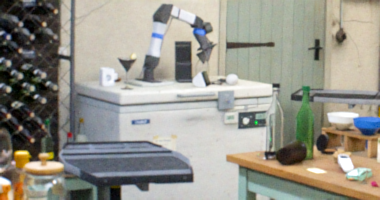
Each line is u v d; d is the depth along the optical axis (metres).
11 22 5.271
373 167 3.805
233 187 5.856
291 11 6.911
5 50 5.334
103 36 5.969
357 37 7.330
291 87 6.955
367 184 3.482
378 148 3.899
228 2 6.561
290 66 6.937
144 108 5.426
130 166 4.015
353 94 6.865
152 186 5.488
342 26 7.193
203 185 5.714
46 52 5.633
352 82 7.327
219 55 6.525
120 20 6.040
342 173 3.669
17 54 5.304
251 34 6.701
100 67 5.968
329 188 3.490
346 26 7.251
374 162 3.911
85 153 4.135
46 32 5.442
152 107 5.459
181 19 5.889
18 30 5.302
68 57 5.552
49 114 5.457
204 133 5.698
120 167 3.983
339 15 7.199
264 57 6.785
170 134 5.547
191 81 5.921
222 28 6.524
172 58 6.306
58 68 5.728
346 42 7.262
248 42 6.689
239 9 6.623
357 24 7.320
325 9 7.108
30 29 5.580
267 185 3.840
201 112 5.676
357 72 7.353
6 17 5.247
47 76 5.683
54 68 5.710
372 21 7.417
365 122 4.020
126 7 6.062
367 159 3.972
